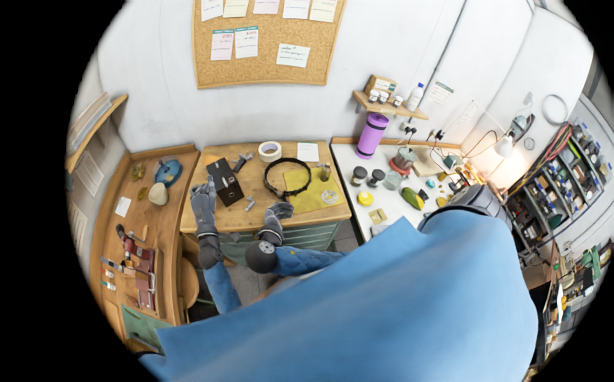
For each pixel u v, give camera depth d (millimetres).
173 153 586
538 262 1040
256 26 370
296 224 563
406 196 761
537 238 1029
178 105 455
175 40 247
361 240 738
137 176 405
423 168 956
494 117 1018
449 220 151
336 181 733
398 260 128
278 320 74
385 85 660
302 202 620
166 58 275
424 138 1174
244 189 586
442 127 1125
